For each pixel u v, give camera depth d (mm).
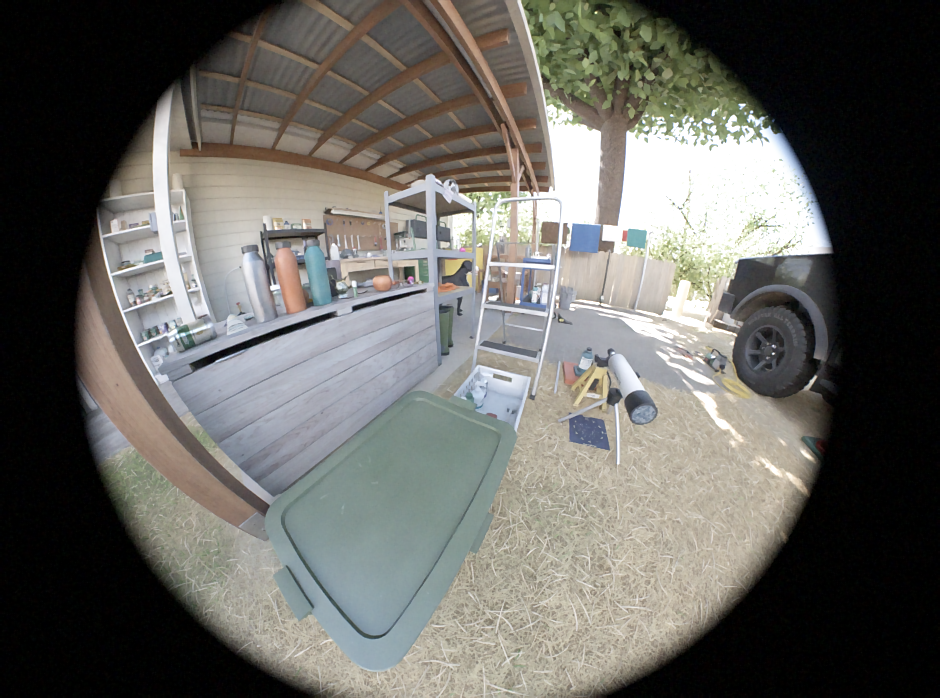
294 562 142
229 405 296
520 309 938
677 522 268
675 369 1099
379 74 771
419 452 402
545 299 2359
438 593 146
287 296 459
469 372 1248
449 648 134
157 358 699
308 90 661
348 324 618
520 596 237
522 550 348
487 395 996
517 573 292
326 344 554
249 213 1439
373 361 756
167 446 119
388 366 842
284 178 1642
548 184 3056
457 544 217
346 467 344
